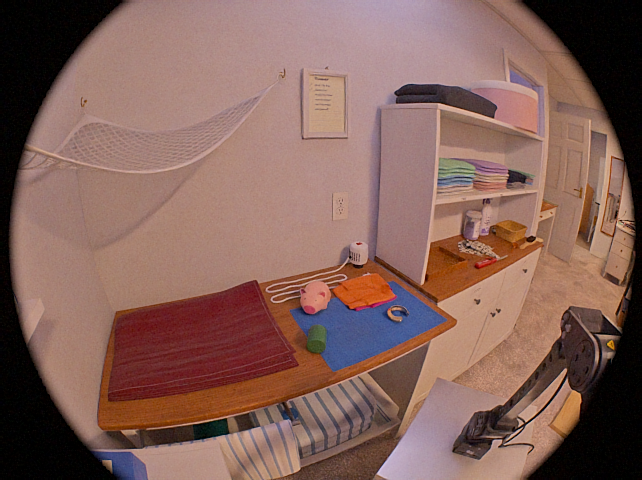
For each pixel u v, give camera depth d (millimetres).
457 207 1428
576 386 166
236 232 969
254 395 574
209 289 993
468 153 1335
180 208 849
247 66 773
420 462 498
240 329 770
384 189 1128
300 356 706
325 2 770
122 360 587
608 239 2609
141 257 833
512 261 1183
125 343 650
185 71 689
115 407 450
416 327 800
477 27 1101
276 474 601
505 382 1333
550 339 1582
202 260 944
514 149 1434
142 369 565
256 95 774
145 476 288
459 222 1480
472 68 1185
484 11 1079
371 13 857
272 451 541
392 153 1035
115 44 523
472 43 1126
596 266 2562
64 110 472
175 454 370
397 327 806
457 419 606
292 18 757
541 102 1700
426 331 780
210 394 561
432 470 468
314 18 787
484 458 458
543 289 2256
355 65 928
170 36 610
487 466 431
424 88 857
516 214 1533
